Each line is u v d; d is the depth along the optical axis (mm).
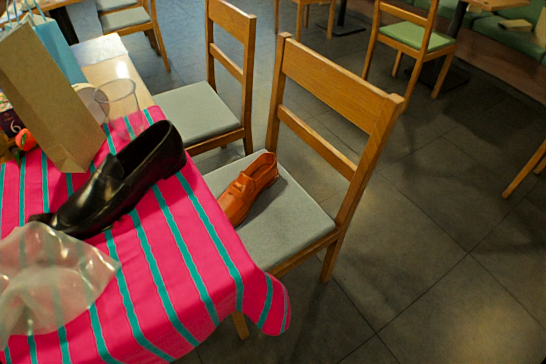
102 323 381
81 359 344
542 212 1363
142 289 418
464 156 1663
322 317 1067
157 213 515
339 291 1135
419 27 1892
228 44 2772
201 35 2949
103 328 376
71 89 562
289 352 984
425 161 1636
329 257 988
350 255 1243
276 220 830
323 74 703
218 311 468
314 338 1015
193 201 532
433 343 981
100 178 475
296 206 864
